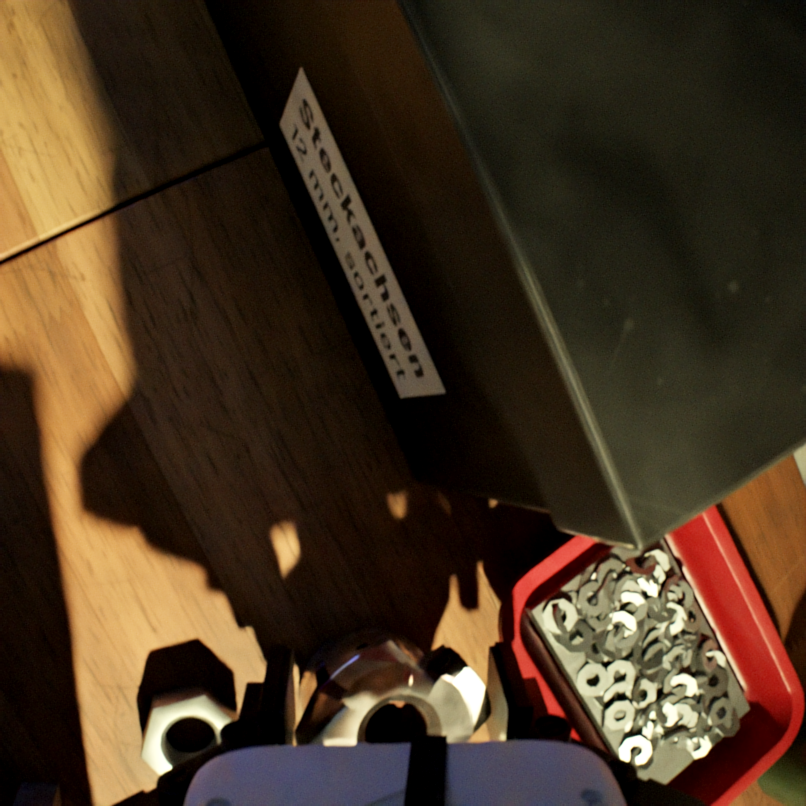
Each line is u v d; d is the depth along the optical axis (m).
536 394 0.161
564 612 0.294
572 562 0.306
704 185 0.156
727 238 0.157
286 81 0.229
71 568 0.259
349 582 0.285
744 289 0.158
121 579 0.263
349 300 0.268
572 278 0.147
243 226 0.280
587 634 0.293
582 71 0.150
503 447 0.196
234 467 0.276
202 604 0.270
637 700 0.299
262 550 0.277
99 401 0.264
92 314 0.264
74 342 0.262
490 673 0.254
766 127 0.162
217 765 0.177
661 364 0.152
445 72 0.142
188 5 0.277
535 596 0.301
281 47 0.219
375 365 0.273
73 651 0.257
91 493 0.262
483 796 0.167
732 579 0.302
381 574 0.288
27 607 0.254
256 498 0.277
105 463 0.264
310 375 0.284
